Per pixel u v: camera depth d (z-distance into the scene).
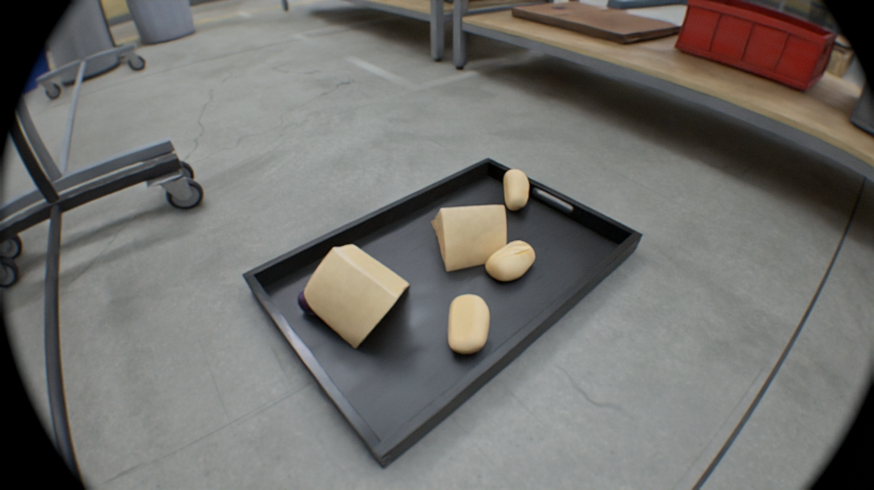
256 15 2.681
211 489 0.425
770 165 1.021
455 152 1.049
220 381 0.539
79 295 0.654
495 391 0.534
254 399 0.520
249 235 0.787
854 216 0.844
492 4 1.696
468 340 0.541
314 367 0.510
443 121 1.198
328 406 0.516
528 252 0.684
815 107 0.834
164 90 1.490
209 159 1.031
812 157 1.071
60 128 1.265
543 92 1.391
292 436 0.483
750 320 0.617
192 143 1.109
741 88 0.894
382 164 1.001
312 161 1.014
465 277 0.689
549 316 0.575
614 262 0.676
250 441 0.475
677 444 0.469
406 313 0.629
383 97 1.351
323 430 0.490
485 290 0.666
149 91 1.494
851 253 0.740
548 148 1.067
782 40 0.886
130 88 1.545
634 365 0.561
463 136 1.121
